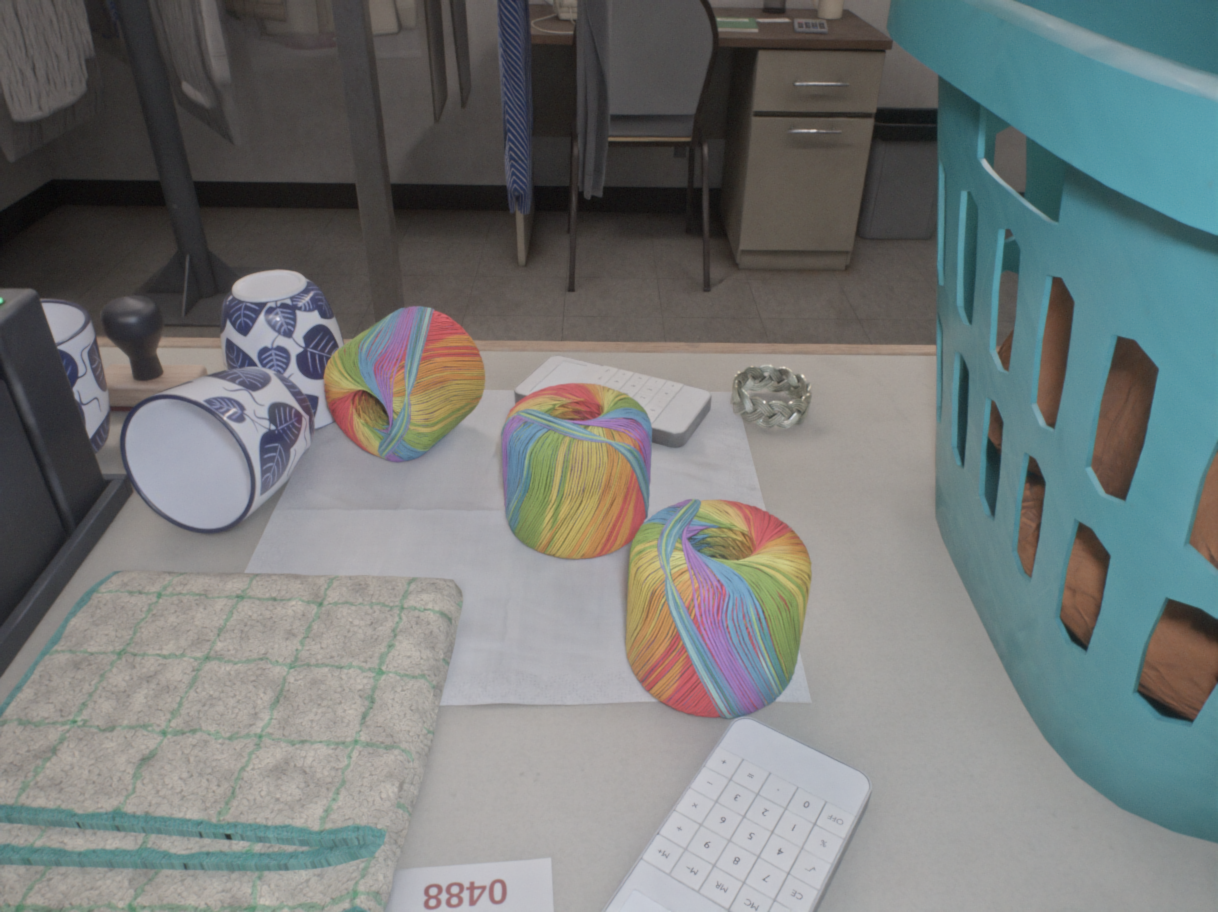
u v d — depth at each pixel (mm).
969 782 359
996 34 282
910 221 3405
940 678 403
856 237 3461
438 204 3624
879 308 2935
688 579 349
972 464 414
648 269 3170
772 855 318
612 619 429
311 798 329
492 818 342
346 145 3498
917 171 3294
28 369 423
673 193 3609
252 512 466
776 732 363
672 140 2912
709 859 316
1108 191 259
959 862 330
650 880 310
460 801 348
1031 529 384
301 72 3351
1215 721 296
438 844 333
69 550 446
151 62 2506
